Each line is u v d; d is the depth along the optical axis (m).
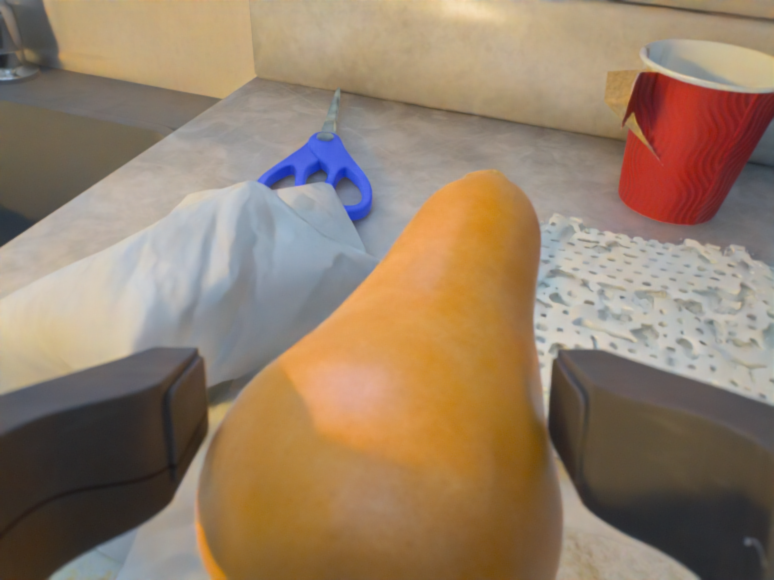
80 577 0.209
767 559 0.051
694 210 0.401
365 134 0.497
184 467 0.104
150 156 0.451
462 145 0.490
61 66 0.672
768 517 0.073
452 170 0.456
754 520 0.076
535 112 0.516
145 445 0.094
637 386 0.095
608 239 0.357
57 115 0.581
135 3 0.601
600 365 0.105
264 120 0.509
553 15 0.470
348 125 0.509
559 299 0.317
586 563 0.221
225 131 0.489
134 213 0.390
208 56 0.609
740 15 0.446
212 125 0.497
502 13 0.481
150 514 0.097
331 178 0.416
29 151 0.618
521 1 0.472
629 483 0.093
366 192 0.405
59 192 0.636
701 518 0.085
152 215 0.389
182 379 0.103
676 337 0.292
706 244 0.363
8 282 0.331
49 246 0.358
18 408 0.085
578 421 0.100
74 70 0.670
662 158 0.386
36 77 0.638
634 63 0.472
